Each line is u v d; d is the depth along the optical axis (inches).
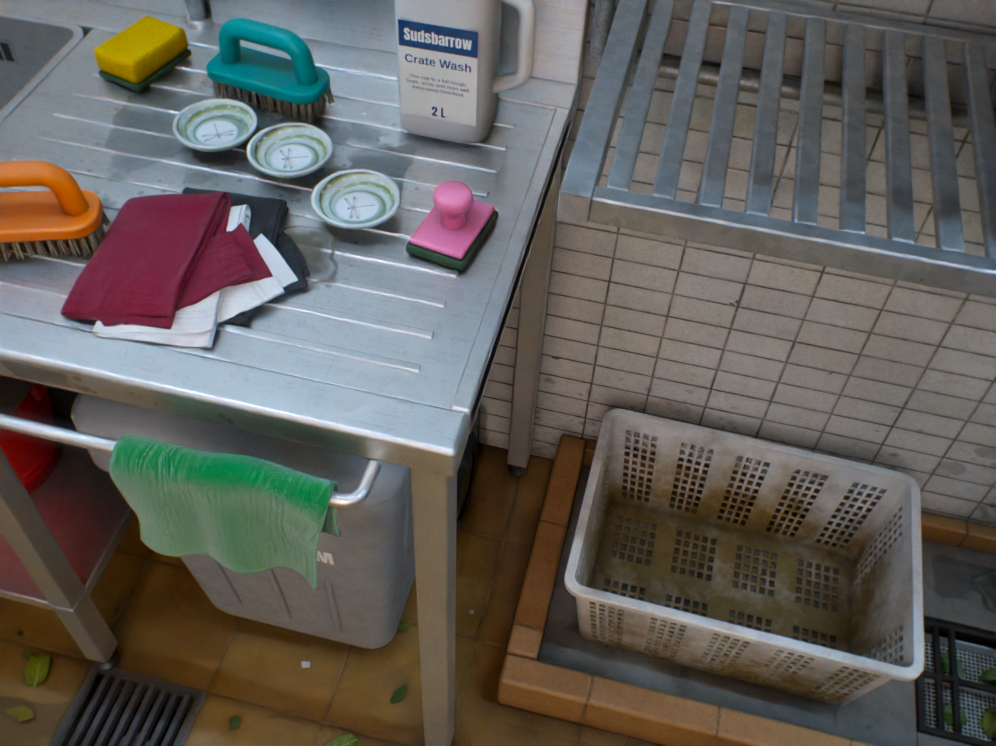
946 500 67.61
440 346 37.78
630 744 61.32
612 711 59.17
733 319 59.78
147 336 37.15
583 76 49.78
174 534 38.37
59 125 45.84
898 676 53.79
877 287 55.29
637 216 34.65
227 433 45.60
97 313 37.43
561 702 60.01
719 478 66.35
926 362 58.60
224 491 35.37
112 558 68.36
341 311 38.78
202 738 60.60
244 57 46.91
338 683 63.17
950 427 62.21
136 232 39.69
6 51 53.11
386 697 62.69
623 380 66.41
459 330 38.35
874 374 60.37
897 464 66.06
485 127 45.38
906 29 42.66
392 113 47.40
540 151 45.90
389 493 45.10
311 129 44.70
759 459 64.25
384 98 48.18
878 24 42.84
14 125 45.71
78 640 59.92
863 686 57.72
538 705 61.22
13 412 52.25
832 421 64.44
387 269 40.41
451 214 39.80
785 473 64.49
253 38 44.71
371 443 35.07
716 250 56.10
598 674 62.15
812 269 55.45
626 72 39.77
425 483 37.01
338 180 42.66
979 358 57.37
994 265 33.01
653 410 67.99
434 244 40.17
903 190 35.46
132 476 35.82
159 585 67.17
